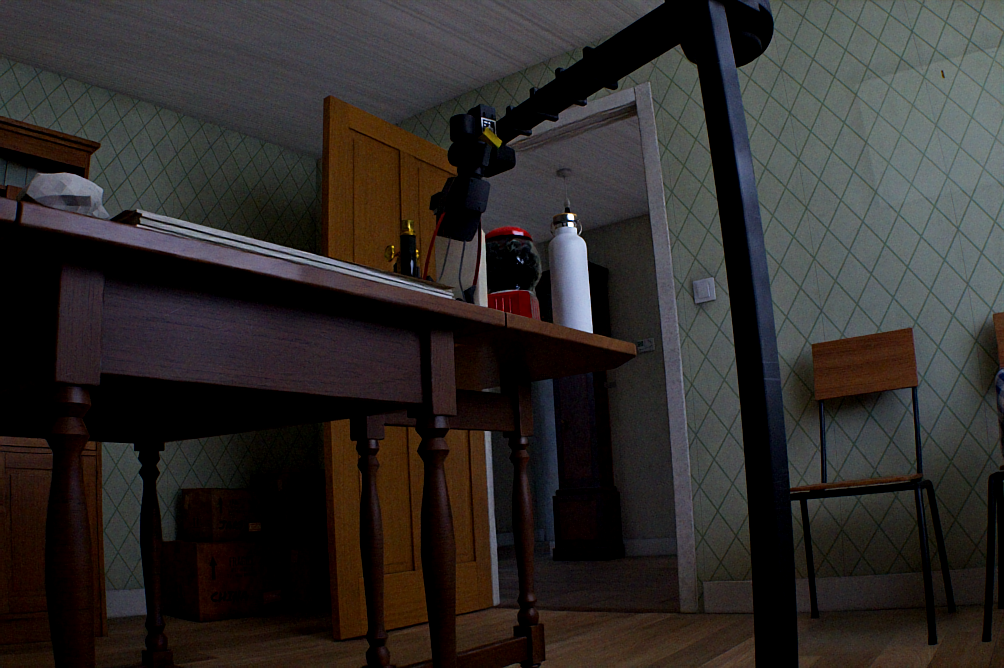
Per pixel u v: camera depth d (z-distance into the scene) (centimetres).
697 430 297.3
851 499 258.3
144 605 327.7
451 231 133.2
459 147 134.6
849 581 253.3
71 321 70.0
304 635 283.7
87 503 273.5
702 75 95.5
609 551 543.1
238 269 81.5
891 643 195.5
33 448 259.9
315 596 346.2
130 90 353.6
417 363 109.9
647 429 562.6
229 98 373.8
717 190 93.1
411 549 308.9
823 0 280.6
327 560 355.5
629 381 575.8
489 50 350.0
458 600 325.7
